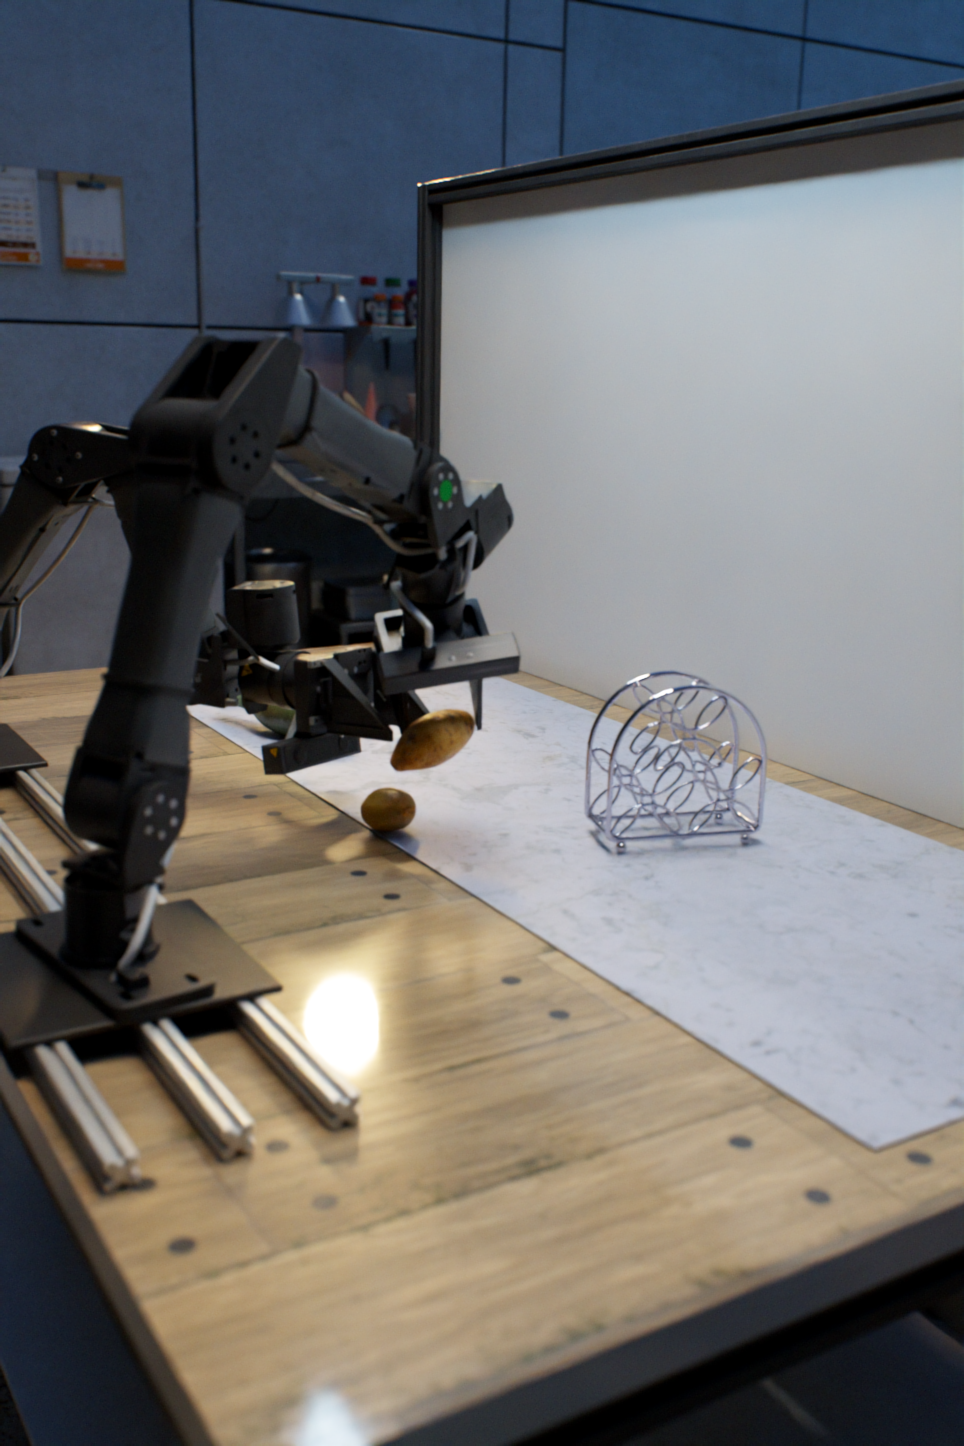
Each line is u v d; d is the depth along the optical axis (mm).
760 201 1586
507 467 2101
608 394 1868
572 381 1934
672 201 1714
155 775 987
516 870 1289
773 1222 771
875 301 1459
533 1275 722
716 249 1657
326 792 1508
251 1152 826
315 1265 726
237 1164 815
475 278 2118
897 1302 800
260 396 993
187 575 985
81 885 992
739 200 1614
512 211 2013
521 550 2093
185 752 1004
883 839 1395
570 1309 696
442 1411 627
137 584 991
